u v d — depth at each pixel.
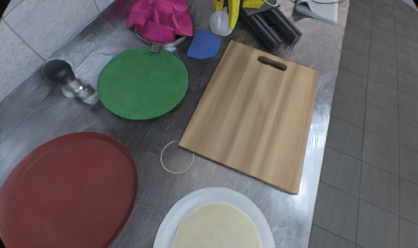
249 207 0.353
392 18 2.146
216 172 0.385
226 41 0.545
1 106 0.347
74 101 0.423
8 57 0.343
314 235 1.126
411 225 1.199
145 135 0.405
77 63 0.459
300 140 0.413
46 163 0.361
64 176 0.354
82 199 0.341
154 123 0.418
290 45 0.562
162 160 0.386
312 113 0.446
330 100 0.489
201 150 0.383
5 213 0.314
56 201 0.336
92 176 0.358
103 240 0.318
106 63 0.474
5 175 0.348
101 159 0.373
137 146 0.393
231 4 0.322
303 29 0.599
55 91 0.429
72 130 0.395
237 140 0.400
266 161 0.386
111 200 0.344
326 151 1.364
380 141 1.441
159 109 0.424
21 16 0.335
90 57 0.478
